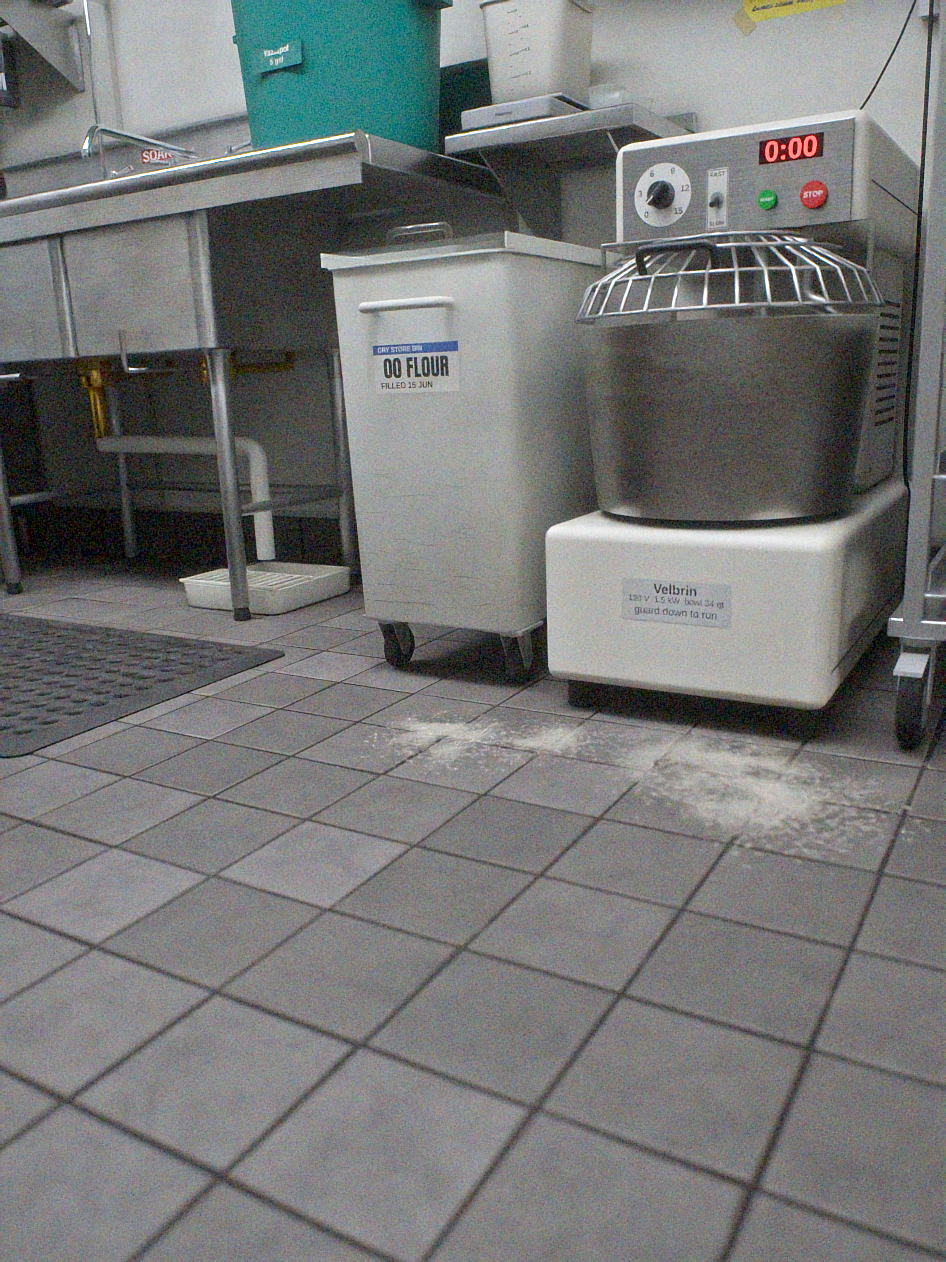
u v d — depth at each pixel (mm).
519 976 895
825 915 971
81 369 2571
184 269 2065
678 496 1408
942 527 1969
